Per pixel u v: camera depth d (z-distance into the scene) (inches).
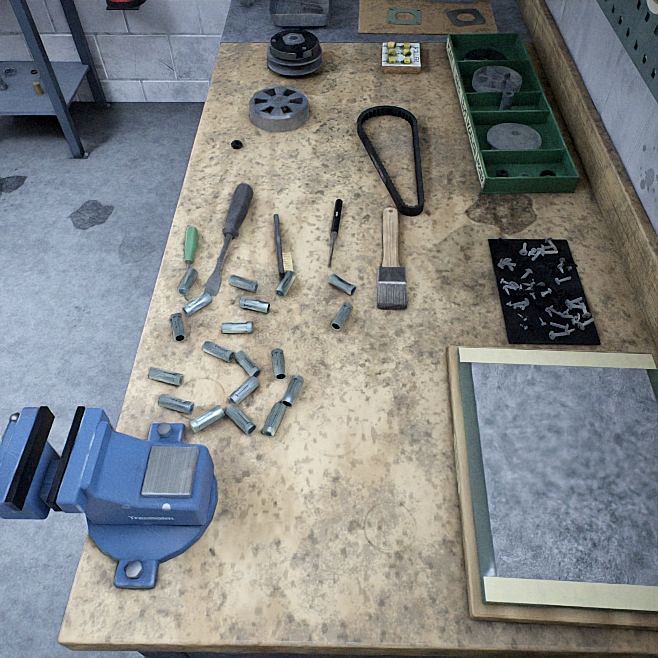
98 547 24.55
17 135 106.25
